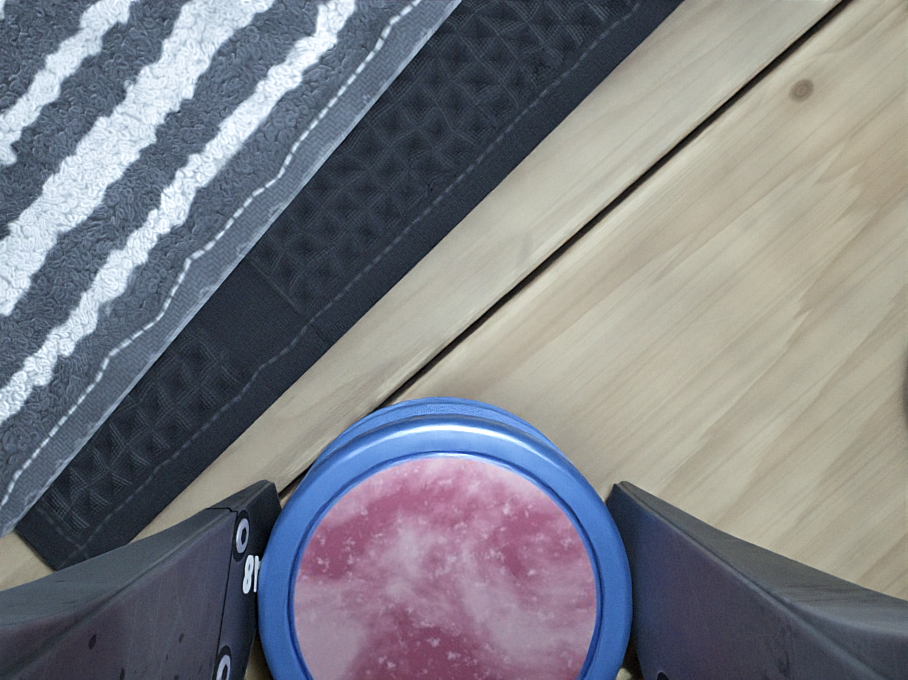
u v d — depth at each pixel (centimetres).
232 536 11.4
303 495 12.2
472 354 15.3
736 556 9.1
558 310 15.3
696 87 15.1
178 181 13.8
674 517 11.0
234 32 13.6
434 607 12.3
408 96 14.5
